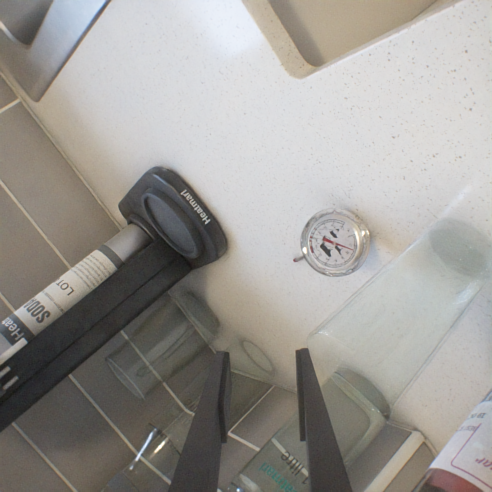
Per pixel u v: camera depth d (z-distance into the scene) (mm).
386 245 495
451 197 405
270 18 441
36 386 719
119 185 886
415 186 424
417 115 380
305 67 450
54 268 967
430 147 390
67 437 966
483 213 393
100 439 990
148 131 690
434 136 381
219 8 454
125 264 781
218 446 207
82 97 769
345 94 415
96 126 799
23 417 937
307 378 219
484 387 526
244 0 432
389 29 518
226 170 613
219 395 215
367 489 647
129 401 1015
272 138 515
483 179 375
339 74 407
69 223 981
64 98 818
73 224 983
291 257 634
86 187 995
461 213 408
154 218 790
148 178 725
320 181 505
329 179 494
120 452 1004
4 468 922
